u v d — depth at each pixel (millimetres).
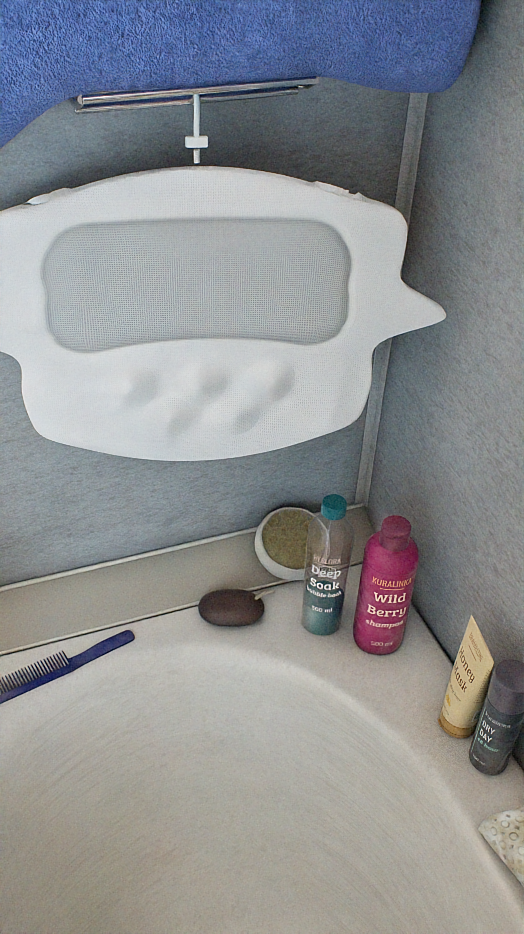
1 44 737
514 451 1044
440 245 1104
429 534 1285
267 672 1283
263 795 1372
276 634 1314
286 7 800
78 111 848
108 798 1313
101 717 1270
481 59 956
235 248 962
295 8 803
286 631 1319
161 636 1304
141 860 1364
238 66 823
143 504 1317
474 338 1075
